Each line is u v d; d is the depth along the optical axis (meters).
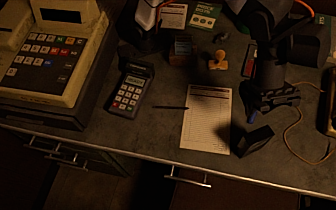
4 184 1.006
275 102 0.456
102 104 0.742
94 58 0.706
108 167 1.047
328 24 0.830
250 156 0.647
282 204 0.844
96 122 0.714
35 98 0.605
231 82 0.760
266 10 0.374
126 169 1.123
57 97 0.586
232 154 0.651
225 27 0.872
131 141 0.681
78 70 0.625
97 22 0.701
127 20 0.910
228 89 0.748
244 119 0.698
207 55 0.816
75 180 1.368
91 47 0.672
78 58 0.638
